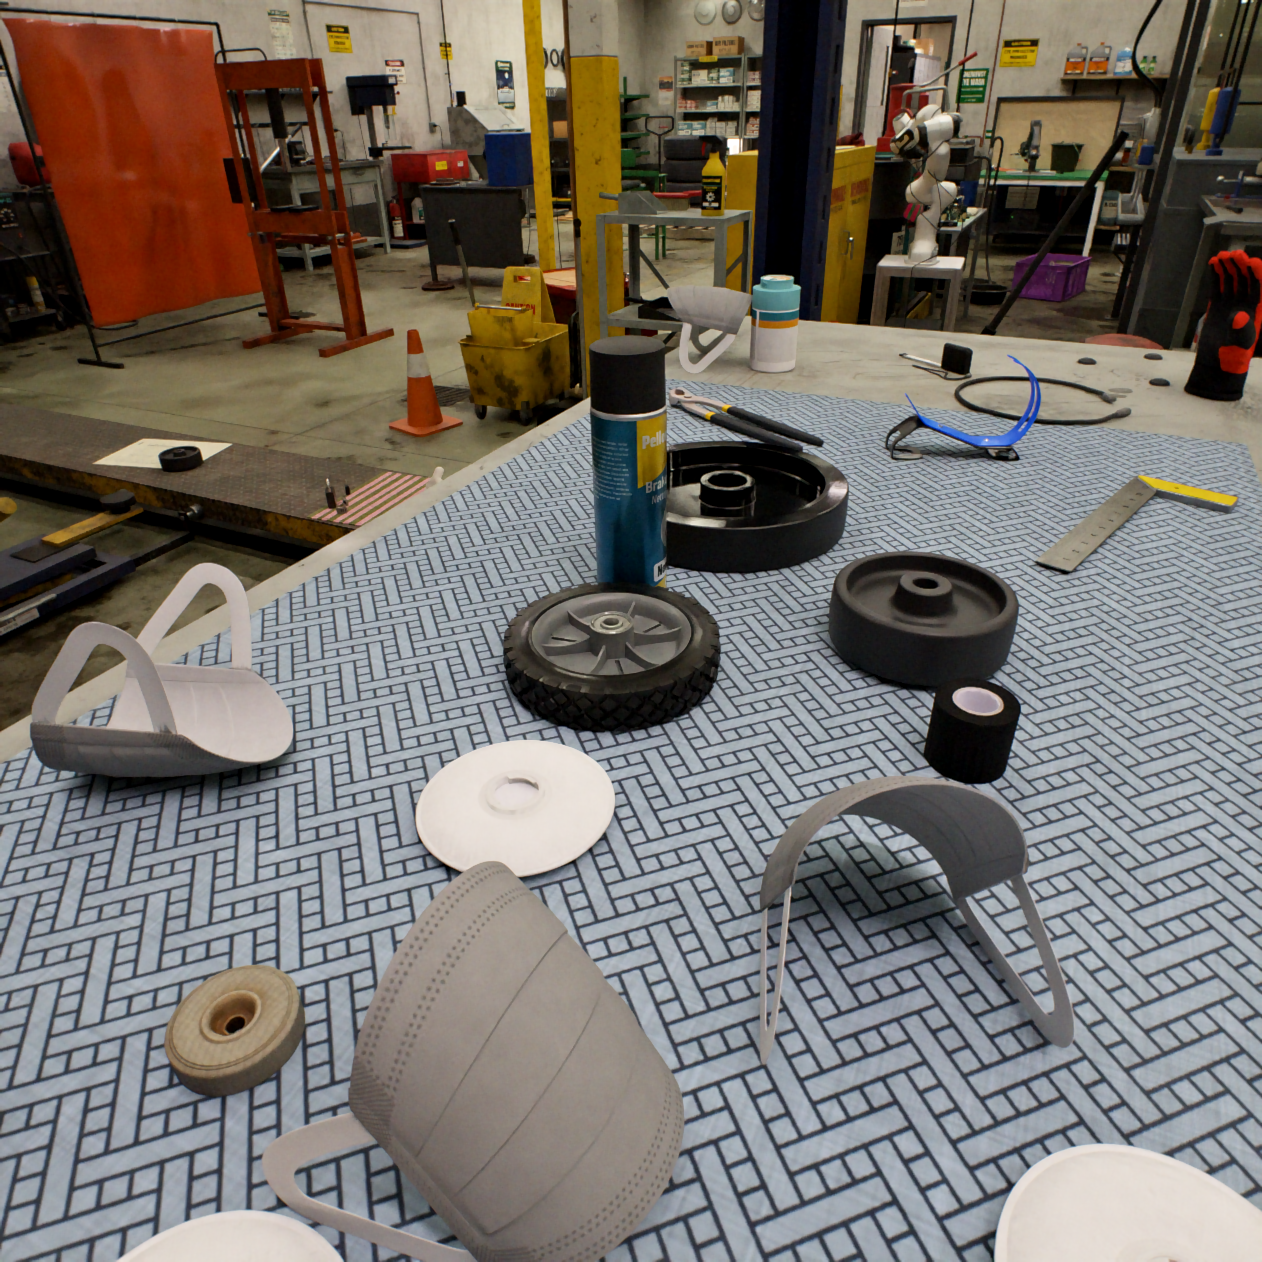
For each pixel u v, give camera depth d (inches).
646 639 28.23
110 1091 16.49
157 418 175.26
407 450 155.73
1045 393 54.67
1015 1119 15.75
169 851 21.89
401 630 31.00
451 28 412.57
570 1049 13.33
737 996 18.07
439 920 13.11
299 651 29.92
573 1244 13.03
